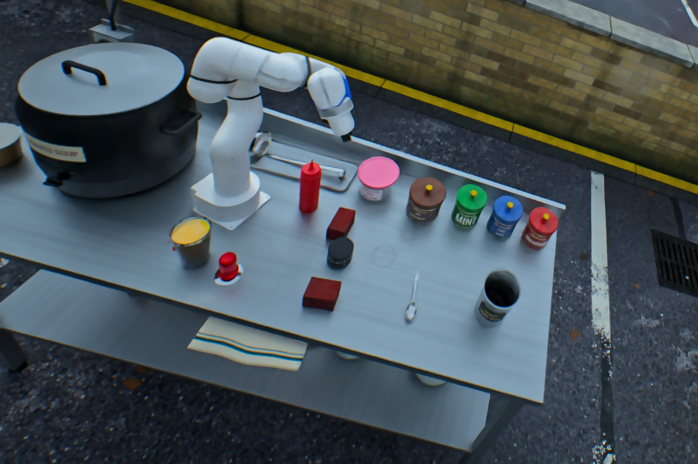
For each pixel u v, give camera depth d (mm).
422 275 1202
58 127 934
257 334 1399
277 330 993
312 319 1028
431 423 1363
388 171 1350
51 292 1315
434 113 2983
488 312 1107
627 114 3090
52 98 935
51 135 935
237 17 2962
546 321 1213
